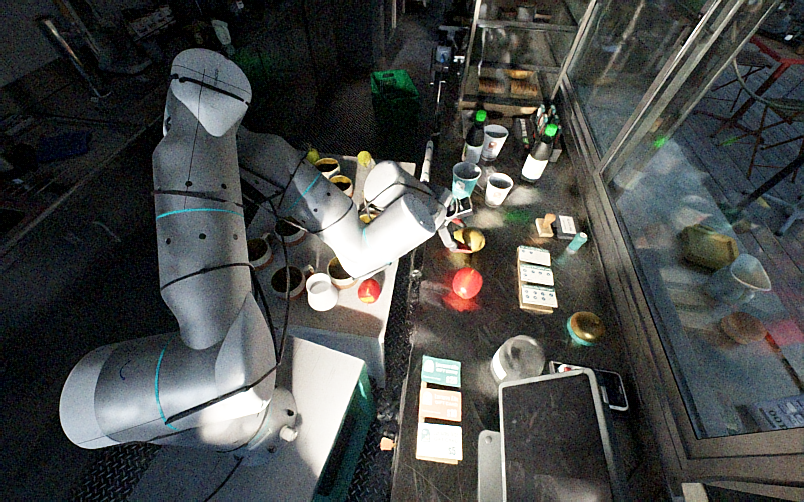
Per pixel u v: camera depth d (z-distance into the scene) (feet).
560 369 2.241
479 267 2.902
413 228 1.892
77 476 4.137
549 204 3.430
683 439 1.815
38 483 3.564
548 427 1.467
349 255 2.075
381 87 10.149
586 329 2.402
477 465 1.977
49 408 3.572
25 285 3.202
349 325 3.135
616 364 2.379
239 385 1.148
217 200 1.311
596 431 1.281
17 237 3.059
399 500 1.865
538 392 1.589
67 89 4.839
